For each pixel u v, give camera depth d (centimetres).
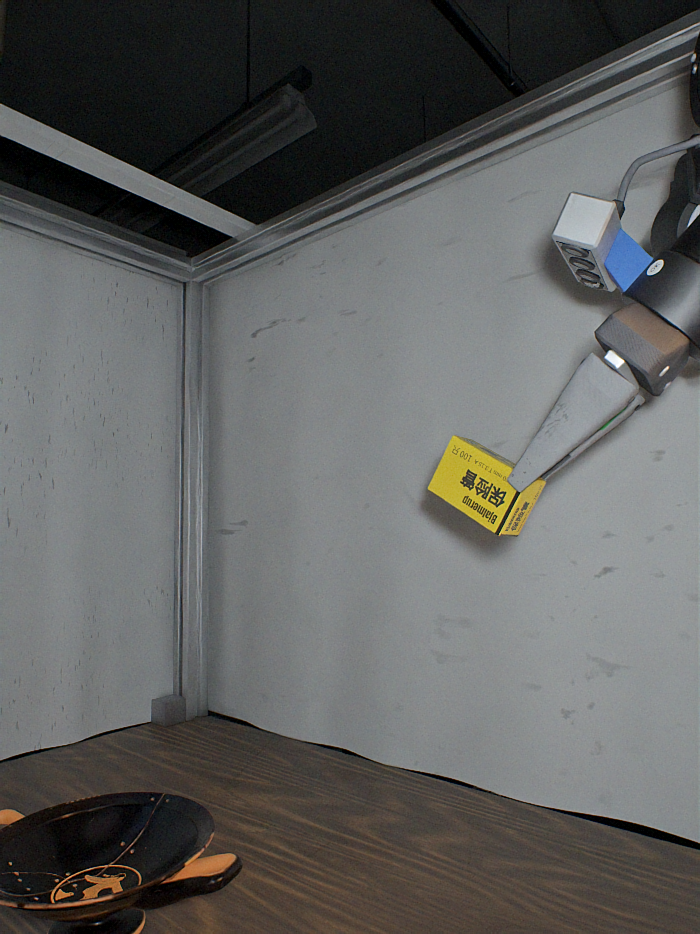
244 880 51.4
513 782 66.3
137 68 282.6
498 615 69.1
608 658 62.4
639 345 29.7
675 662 58.3
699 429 58.1
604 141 65.9
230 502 101.7
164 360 104.2
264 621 93.4
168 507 102.0
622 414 36.5
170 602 100.6
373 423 82.7
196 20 256.8
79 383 92.4
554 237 32.6
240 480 100.5
